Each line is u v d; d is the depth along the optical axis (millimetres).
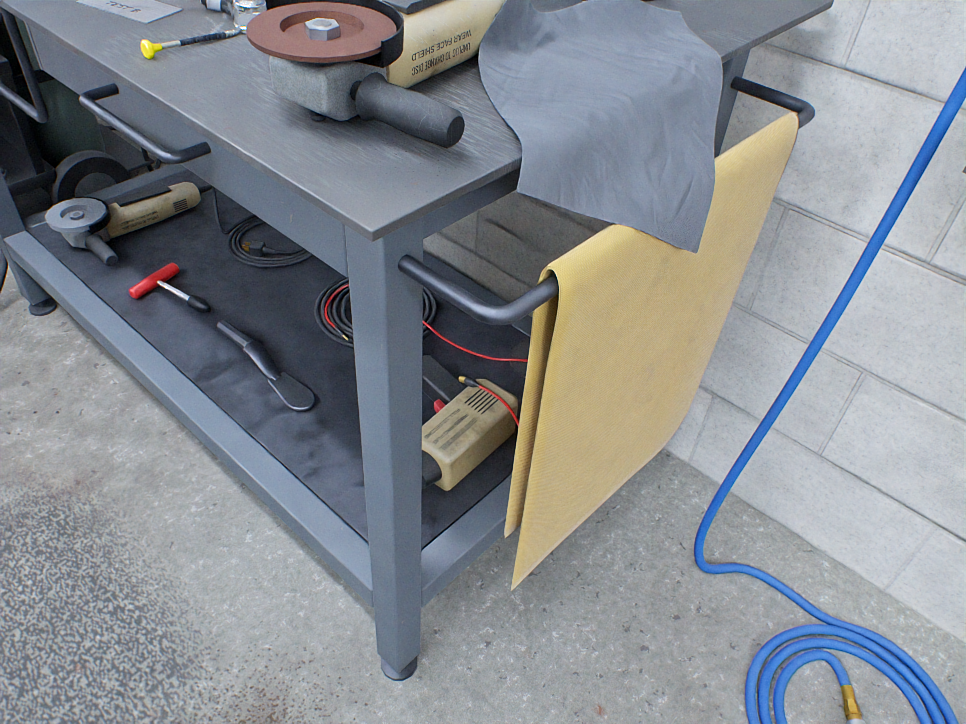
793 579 1375
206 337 1432
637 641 1273
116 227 1616
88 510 1400
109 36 733
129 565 1324
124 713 1144
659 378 969
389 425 783
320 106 590
